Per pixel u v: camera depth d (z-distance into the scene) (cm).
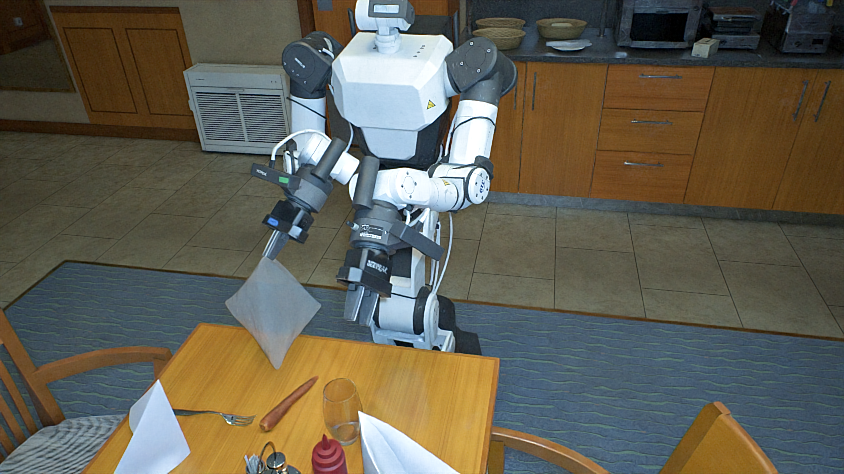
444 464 105.1
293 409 124.8
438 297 219.0
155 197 371.6
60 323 268.8
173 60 415.2
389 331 177.4
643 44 289.0
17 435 153.6
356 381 131.0
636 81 293.4
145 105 439.9
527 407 219.0
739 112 291.5
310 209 127.6
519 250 308.1
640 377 230.0
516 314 264.4
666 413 214.6
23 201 372.5
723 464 99.1
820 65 270.9
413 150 142.8
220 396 128.5
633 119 303.8
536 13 341.4
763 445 201.7
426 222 157.8
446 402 125.1
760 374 229.4
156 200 368.1
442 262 300.9
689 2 283.8
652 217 332.3
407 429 119.4
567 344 246.9
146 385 234.4
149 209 358.5
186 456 115.3
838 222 317.4
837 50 285.8
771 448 200.6
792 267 288.1
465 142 129.5
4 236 336.4
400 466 103.9
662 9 287.1
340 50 141.6
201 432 120.3
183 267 304.2
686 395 221.5
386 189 105.4
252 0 381.1
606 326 255.7
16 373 242.3
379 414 122.9
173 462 113.1
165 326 264.8
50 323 269.0
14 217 355.1
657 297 271.6
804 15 274.0
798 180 303.6
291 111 149.0
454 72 130.0
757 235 313.3
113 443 118.7
